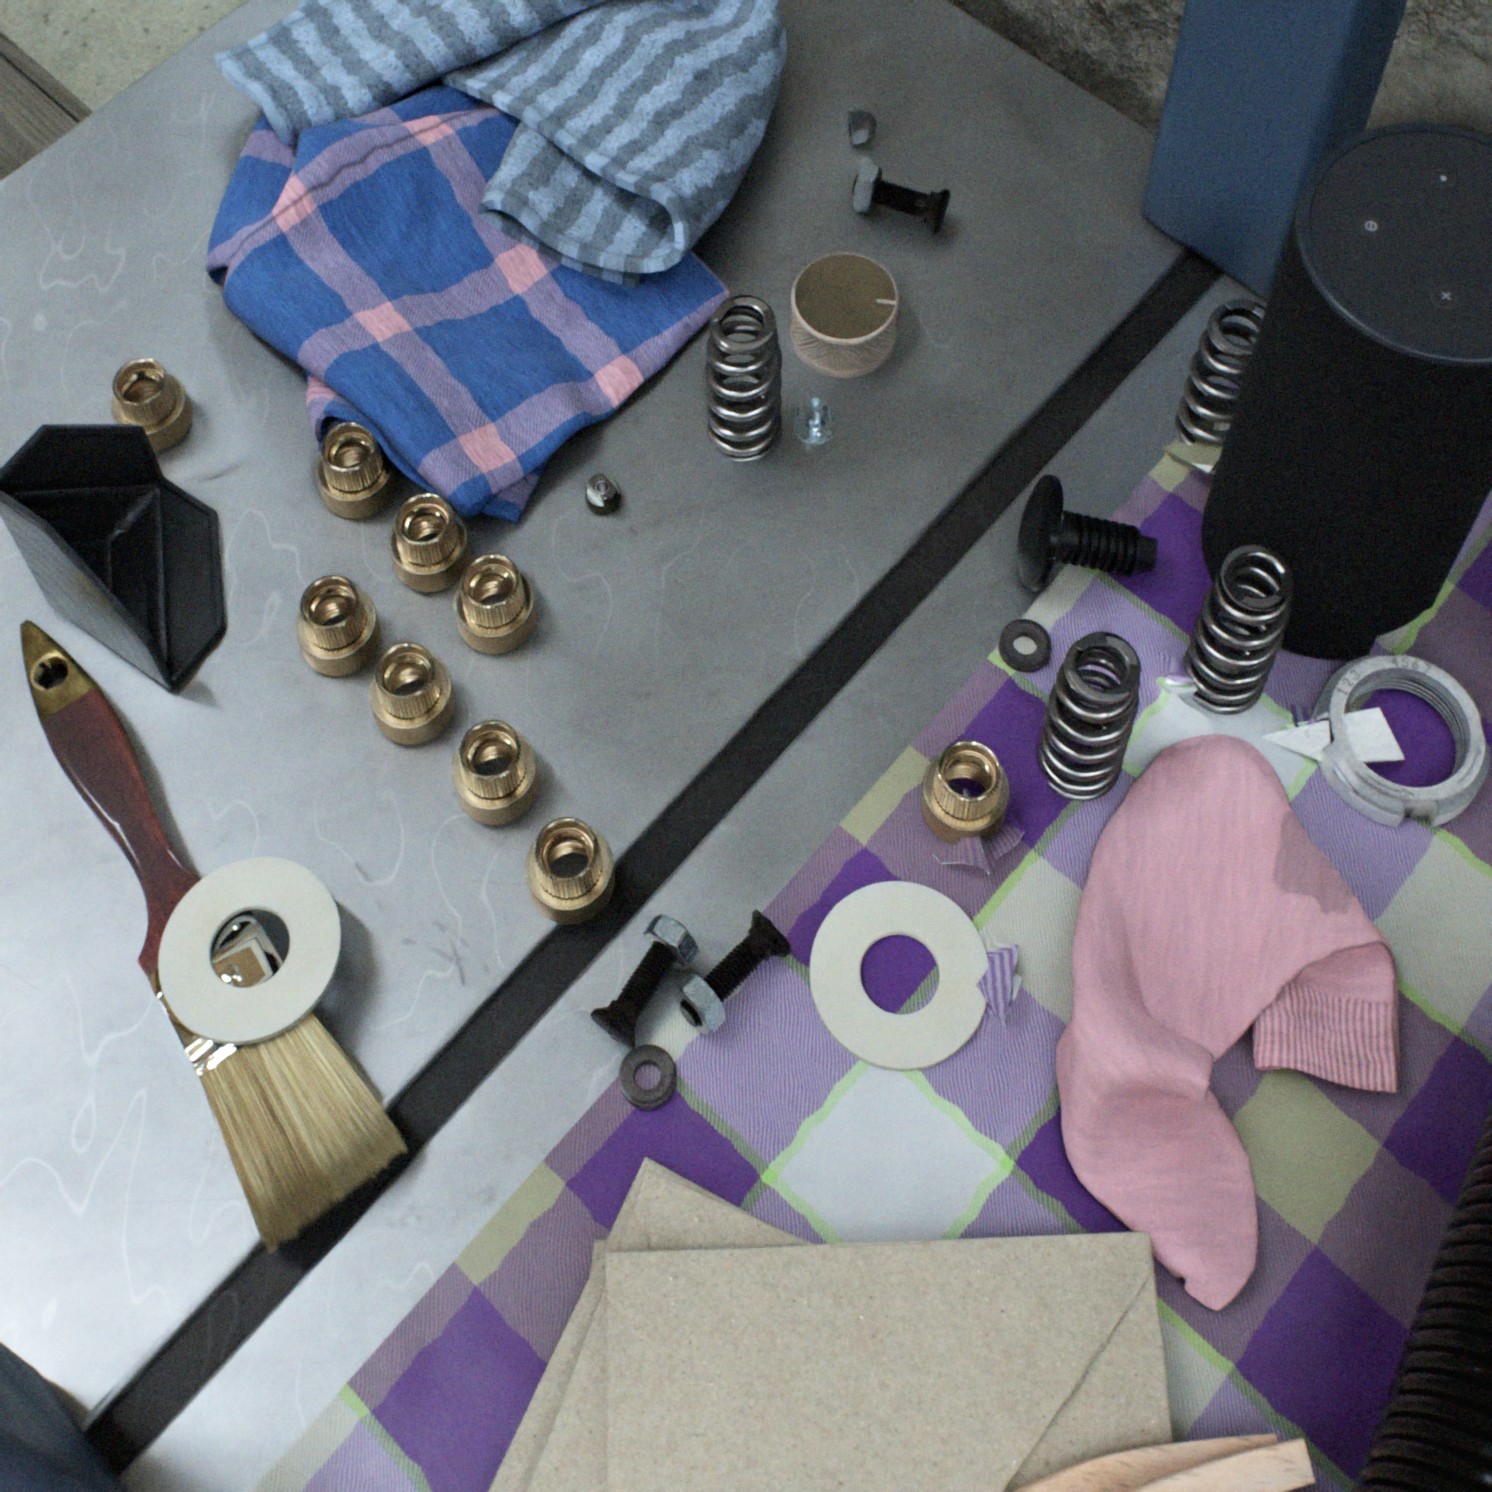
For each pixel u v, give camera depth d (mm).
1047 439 699
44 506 640
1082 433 695
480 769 631
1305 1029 566
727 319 726
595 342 713
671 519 680
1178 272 738
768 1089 571
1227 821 596
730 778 631
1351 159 551
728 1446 499
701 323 721
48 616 665
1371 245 534
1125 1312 521
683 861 613
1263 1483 483
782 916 600
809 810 620
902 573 671
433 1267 549
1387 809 604
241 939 583
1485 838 607
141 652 633
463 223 725
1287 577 593
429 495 659
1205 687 628
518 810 615
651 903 605
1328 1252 543
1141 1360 517
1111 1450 507
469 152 735
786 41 802
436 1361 535
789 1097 570
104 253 751
